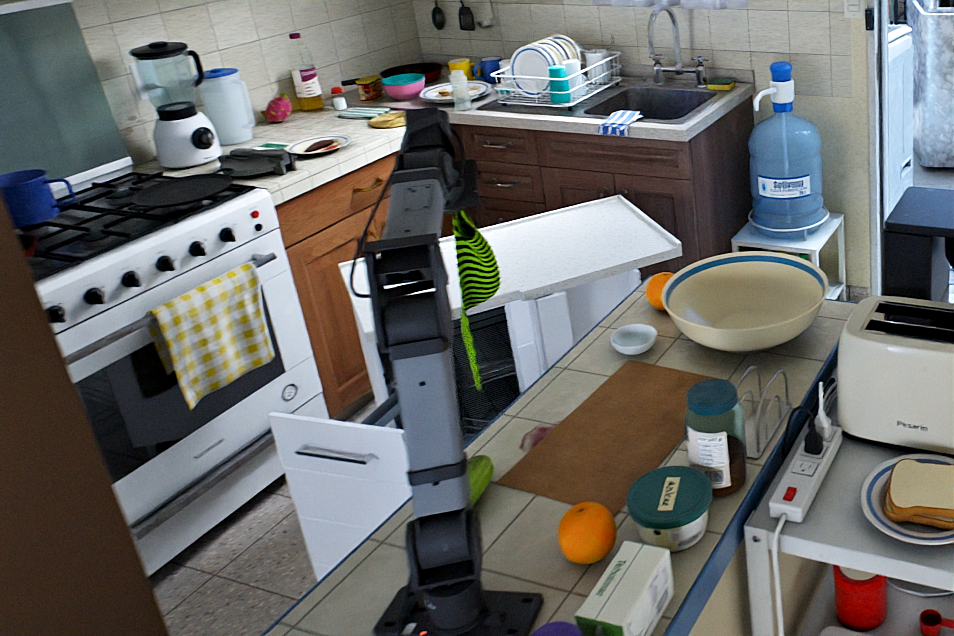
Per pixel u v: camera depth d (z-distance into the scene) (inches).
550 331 99.55
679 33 140.80
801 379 63.14
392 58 152.39
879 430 56.68
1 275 41.96
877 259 143.36
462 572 43.66
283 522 104.70
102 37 109.30
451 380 43.77
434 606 43.21
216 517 101.08
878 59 133.24
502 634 43.51
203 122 113.07
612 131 121.64
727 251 136.29
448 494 43.10
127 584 48.71
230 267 99.90
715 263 72.48
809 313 64.03
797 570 63.68
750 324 69.74
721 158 131.39
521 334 99.70
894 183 162.40
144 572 49.56
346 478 80.73
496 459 56.37
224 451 101.13
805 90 137.20
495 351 116.92
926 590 66.20
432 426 43.32
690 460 52.08
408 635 43.73
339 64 142.31
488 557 48.75
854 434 57.61
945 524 49.85
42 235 94.76
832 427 57.62
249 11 127.11
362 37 146.10
